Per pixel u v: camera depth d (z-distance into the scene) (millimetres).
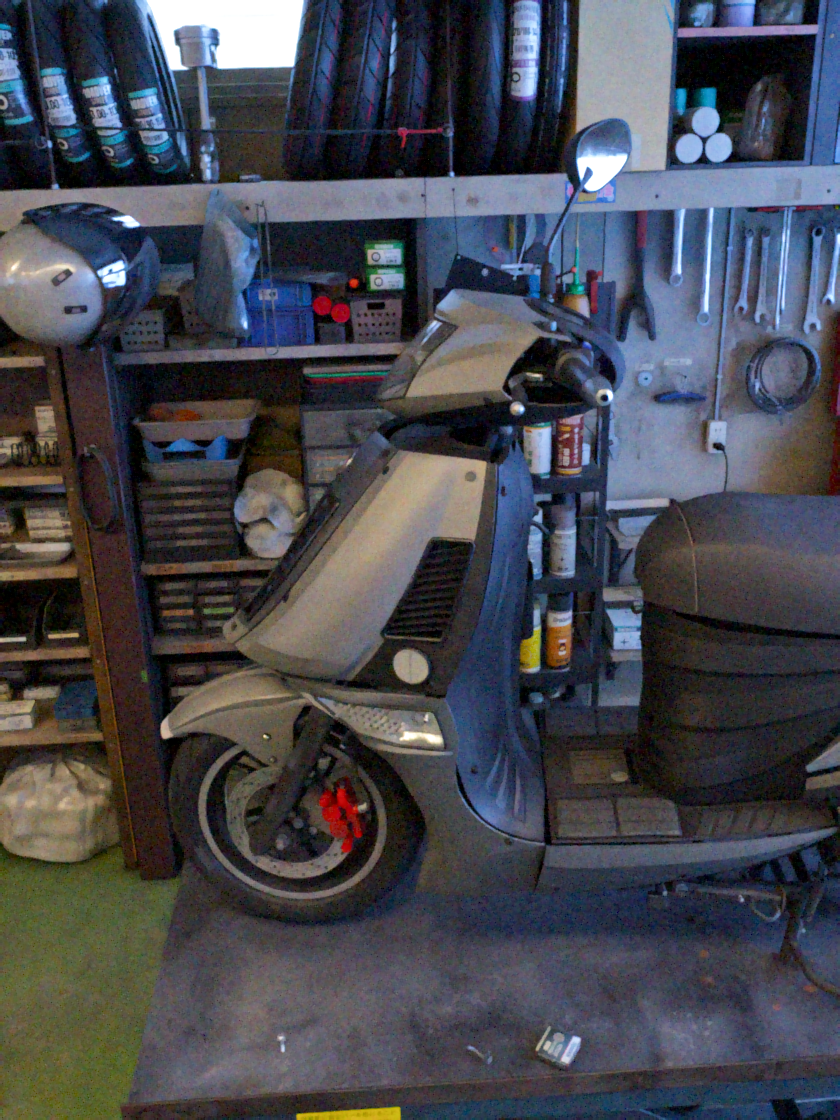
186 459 2372
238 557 2445
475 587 1403
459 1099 1495
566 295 2342
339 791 1675
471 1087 1488
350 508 1469
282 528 2408
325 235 2561
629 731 1821
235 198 2119
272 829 1694
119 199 2107
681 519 1533
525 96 2047
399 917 1857
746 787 1580
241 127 2473
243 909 1890
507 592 1449
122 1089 2083
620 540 2607
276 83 2469
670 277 2618
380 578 1419
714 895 1600
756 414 2802
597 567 2591
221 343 2335
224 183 2217
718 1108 2197
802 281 2680
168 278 2534
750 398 2785
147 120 2075
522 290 2332
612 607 2850
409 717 1517
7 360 2235
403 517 1404
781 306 2625
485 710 1522
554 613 2643
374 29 2000
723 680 1517
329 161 2213
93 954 2447
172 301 2368
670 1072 1499
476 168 2226
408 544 1405
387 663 1473
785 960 1704
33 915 2582
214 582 2506
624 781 1681
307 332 2266
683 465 2842
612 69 2051
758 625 1488
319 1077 1535
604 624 2868
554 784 1687
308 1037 1607
